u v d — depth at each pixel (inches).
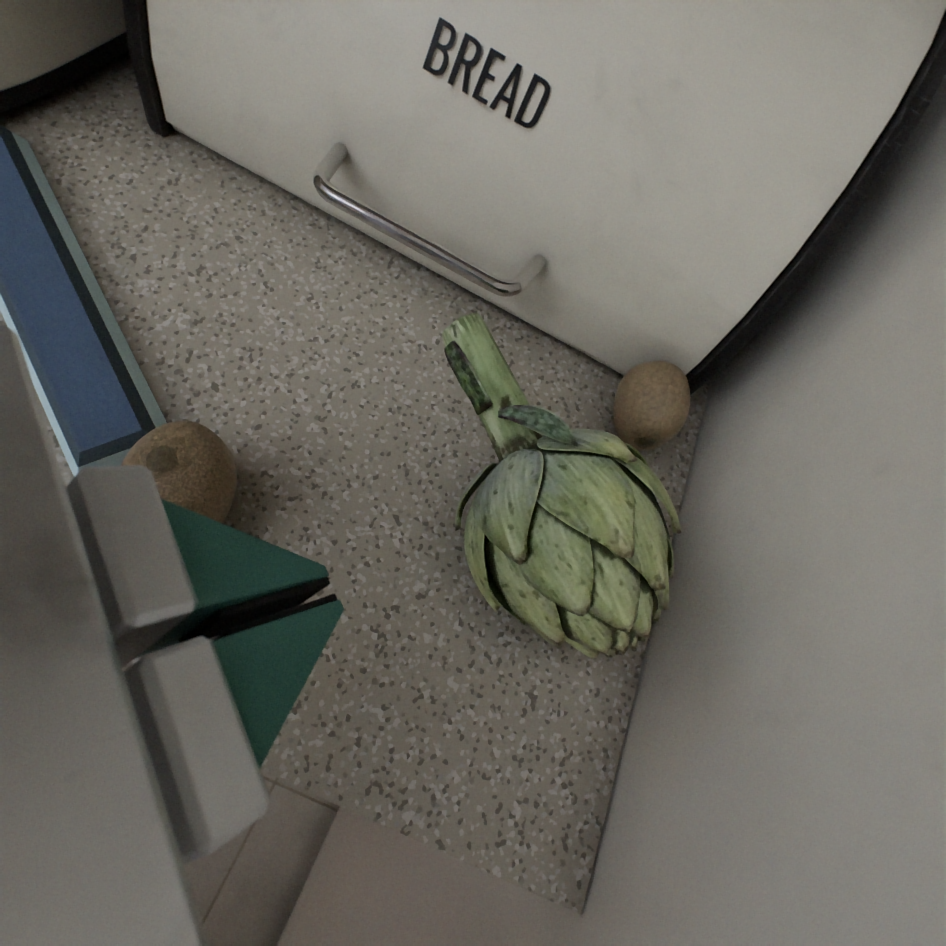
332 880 27.41
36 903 2.01
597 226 9.99
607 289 10.77
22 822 2.09
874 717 5.62
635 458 7.51
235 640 3.65
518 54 8.85
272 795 36.55
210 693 3.16
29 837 2.09
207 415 9.62
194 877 33.82
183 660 3.15
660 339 11.18
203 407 9.66
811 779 5.94
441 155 9.93
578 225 10.06
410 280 12.08
